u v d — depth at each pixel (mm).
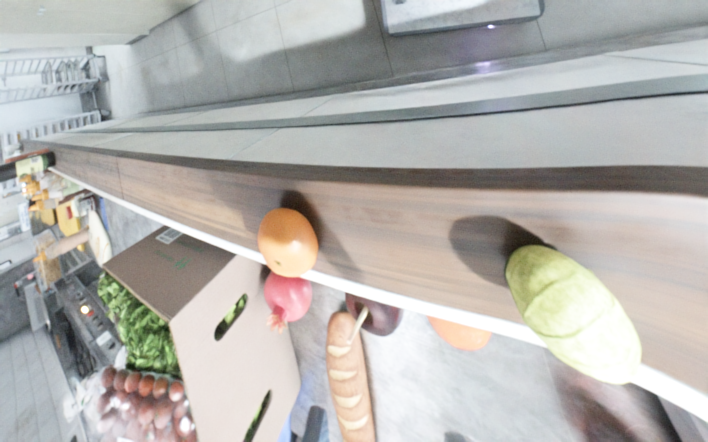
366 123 491
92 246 1147
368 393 358
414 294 198
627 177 135
